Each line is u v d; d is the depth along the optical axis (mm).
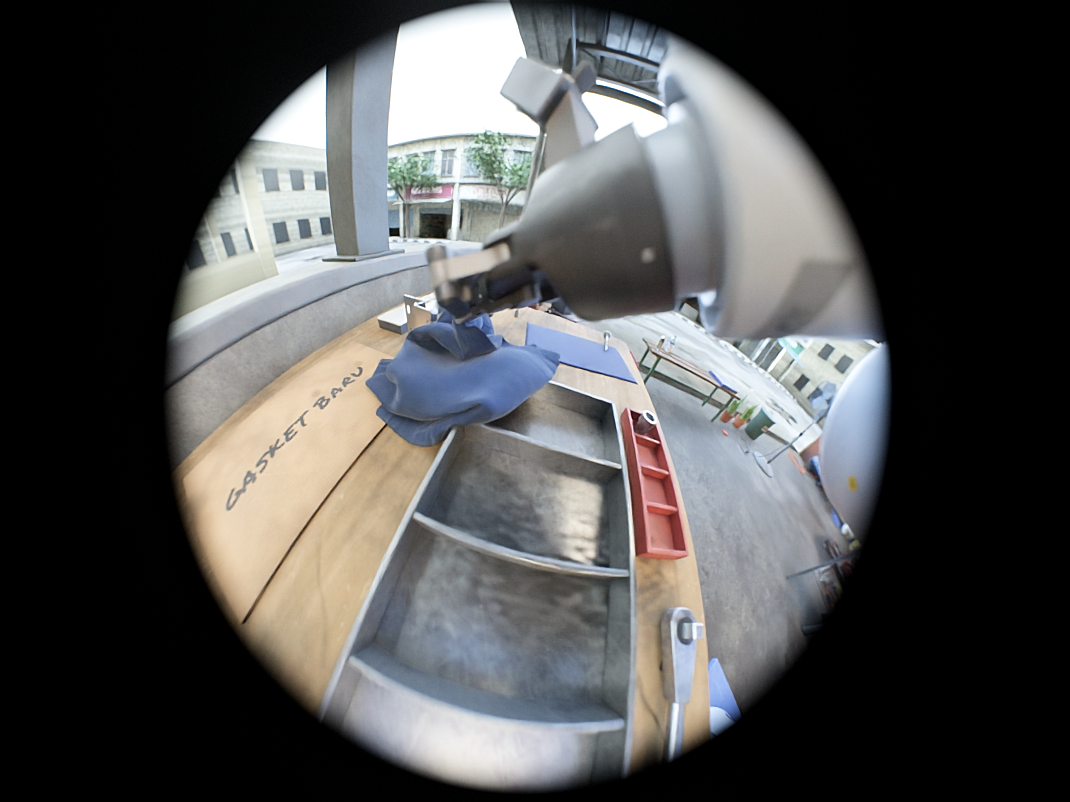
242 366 108
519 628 77
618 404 261
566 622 82
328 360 190
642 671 59
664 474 169
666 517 144
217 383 79
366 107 108
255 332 117
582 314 78
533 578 100
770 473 1353
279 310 140
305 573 60
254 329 114
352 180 170
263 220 1498
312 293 182
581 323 975
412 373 153
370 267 270
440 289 71
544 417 207
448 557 99
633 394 291
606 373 313
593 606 90
